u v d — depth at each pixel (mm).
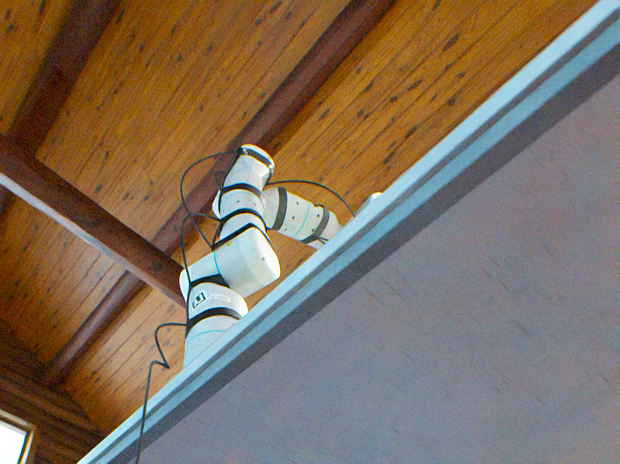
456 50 3204
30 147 3391
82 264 5058
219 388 867
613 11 494
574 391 889
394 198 641
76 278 5164
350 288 743
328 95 3586
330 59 3330
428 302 757
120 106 4199
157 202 4451
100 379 5658
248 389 911
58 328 5563
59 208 3364
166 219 4489
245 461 1078
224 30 3657
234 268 1117
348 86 3515
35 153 4597
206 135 4034
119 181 4502
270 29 3544
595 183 618
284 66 3611
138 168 4379
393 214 646
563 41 527
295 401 931
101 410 5870
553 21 2975
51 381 5710
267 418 969
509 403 918
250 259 1099
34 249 5208
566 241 677
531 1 2973
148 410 964
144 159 4322
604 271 709
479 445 1012
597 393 892
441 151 607
